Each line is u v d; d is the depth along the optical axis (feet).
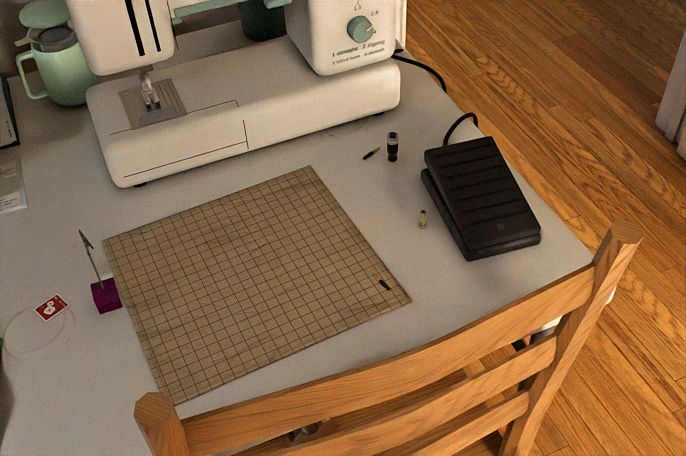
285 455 2.100
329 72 3.065
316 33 2.928
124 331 2.535
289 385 2.360
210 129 2.957
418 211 2.881
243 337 2.491
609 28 8.236
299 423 1.878
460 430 2.564
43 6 3.179
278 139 3.130
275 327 2.514
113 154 2.859
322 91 3.066
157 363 2.431
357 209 2.902
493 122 7.164
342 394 1.833
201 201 2.970
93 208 2.967
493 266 2.670
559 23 8.349
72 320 2.577
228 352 2.451
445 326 2.495
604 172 6.607
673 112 6.709
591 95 7.399
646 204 6.308
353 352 2.437
